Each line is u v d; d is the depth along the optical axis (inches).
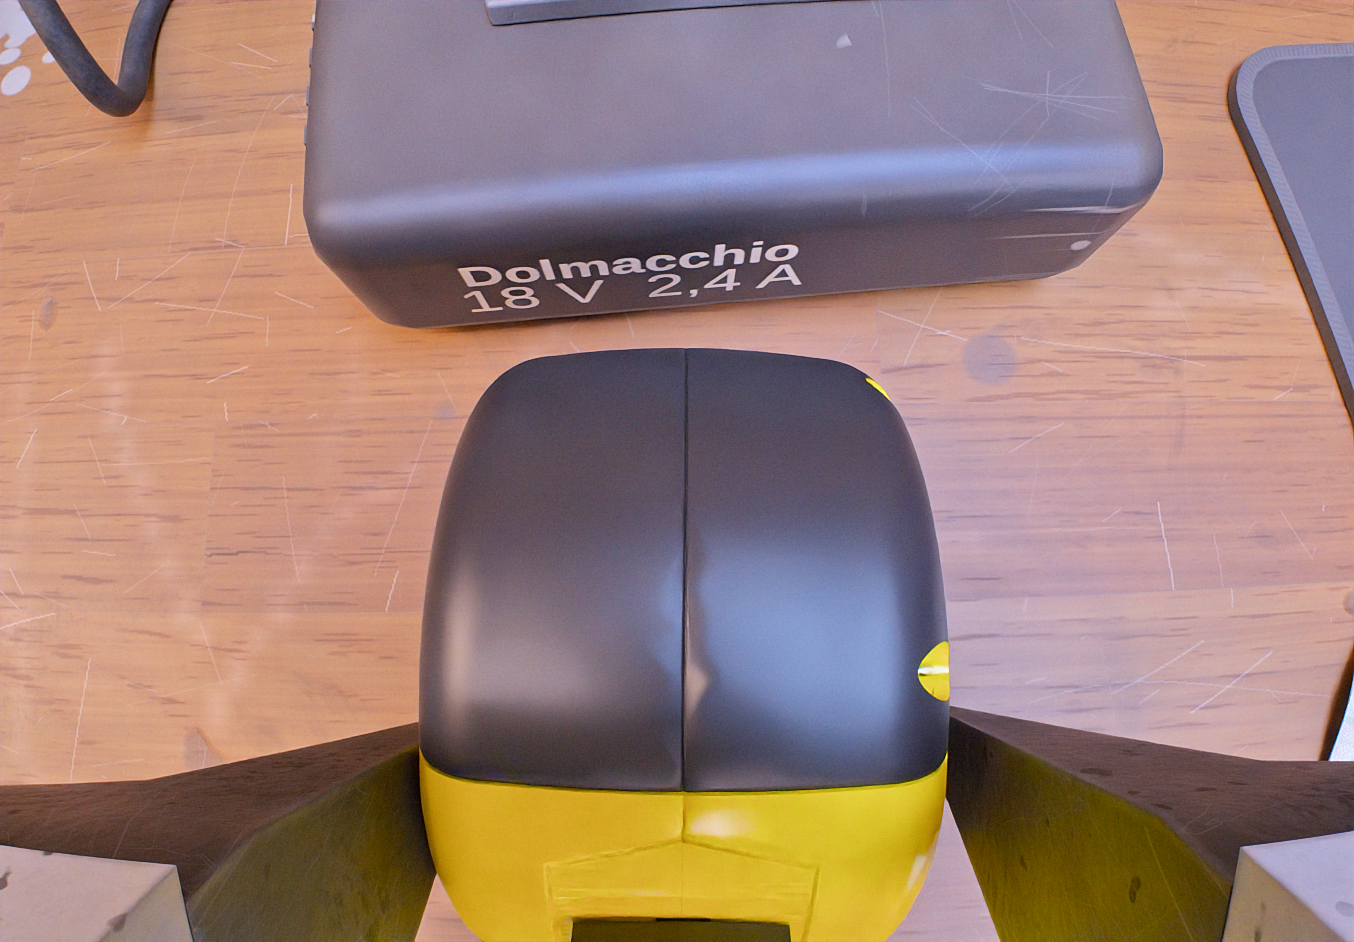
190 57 7.30
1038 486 6.47
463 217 4.88
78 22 7.43
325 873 2.33
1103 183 4.99
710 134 4.90
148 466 6.50
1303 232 6.76
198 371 6.66
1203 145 7.11
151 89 7.24
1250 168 7.07
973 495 6.45
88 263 6.87
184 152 7.09
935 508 6.43
